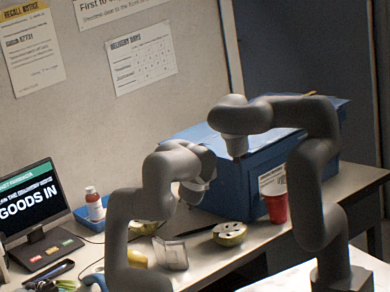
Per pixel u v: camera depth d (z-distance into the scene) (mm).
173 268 1872
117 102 2376
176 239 2041
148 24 2364
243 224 2020
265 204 2021
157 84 2444
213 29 2511
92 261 2049
